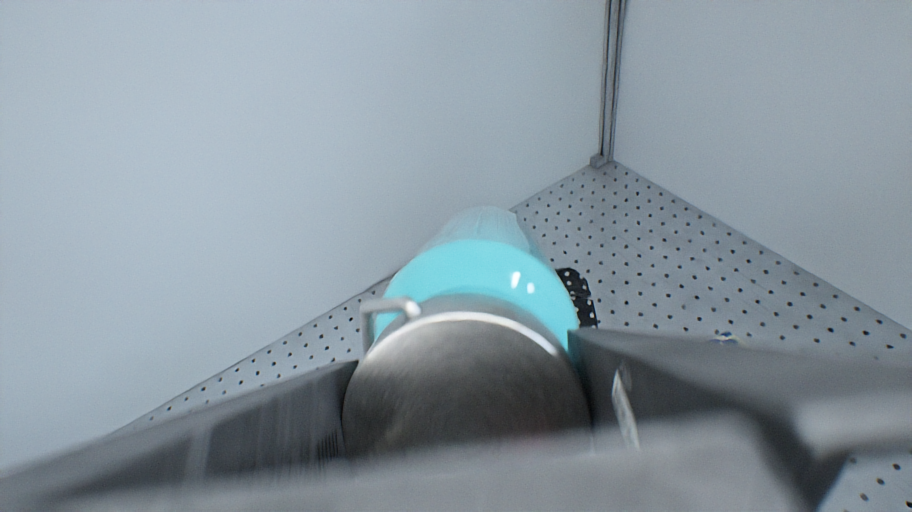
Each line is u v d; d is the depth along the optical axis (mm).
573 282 699
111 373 619
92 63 433
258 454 72
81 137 460
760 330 603
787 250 659
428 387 105
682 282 672
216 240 590
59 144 454
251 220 599
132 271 558
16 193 458
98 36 424
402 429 107
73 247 511
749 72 581
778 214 643
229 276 628
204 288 619
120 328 590
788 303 624
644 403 66
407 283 151
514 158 776
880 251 553
